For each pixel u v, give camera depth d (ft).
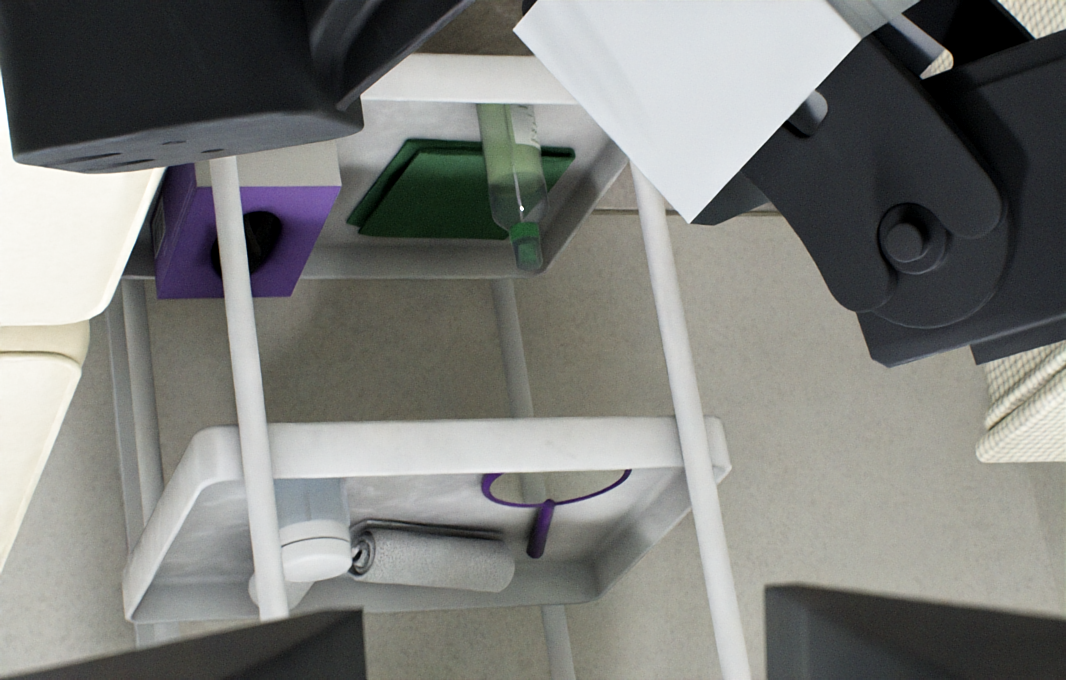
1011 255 1.168
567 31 1.227
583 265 8.674
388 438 6.504
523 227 7.065
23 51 1.255
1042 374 6.208
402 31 1.292
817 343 8.830
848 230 1.185
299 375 8.192
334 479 6.554
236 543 7.151
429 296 8.449
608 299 8.650
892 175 1.169
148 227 7.684
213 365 8.116
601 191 7.634
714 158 1.205
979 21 1.312
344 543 6.508
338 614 0.359
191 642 0.329
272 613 6.157
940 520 8.691
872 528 8.599
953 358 8.975
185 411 8.024
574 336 8.552
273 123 1.264
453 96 6.976
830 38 1.165
